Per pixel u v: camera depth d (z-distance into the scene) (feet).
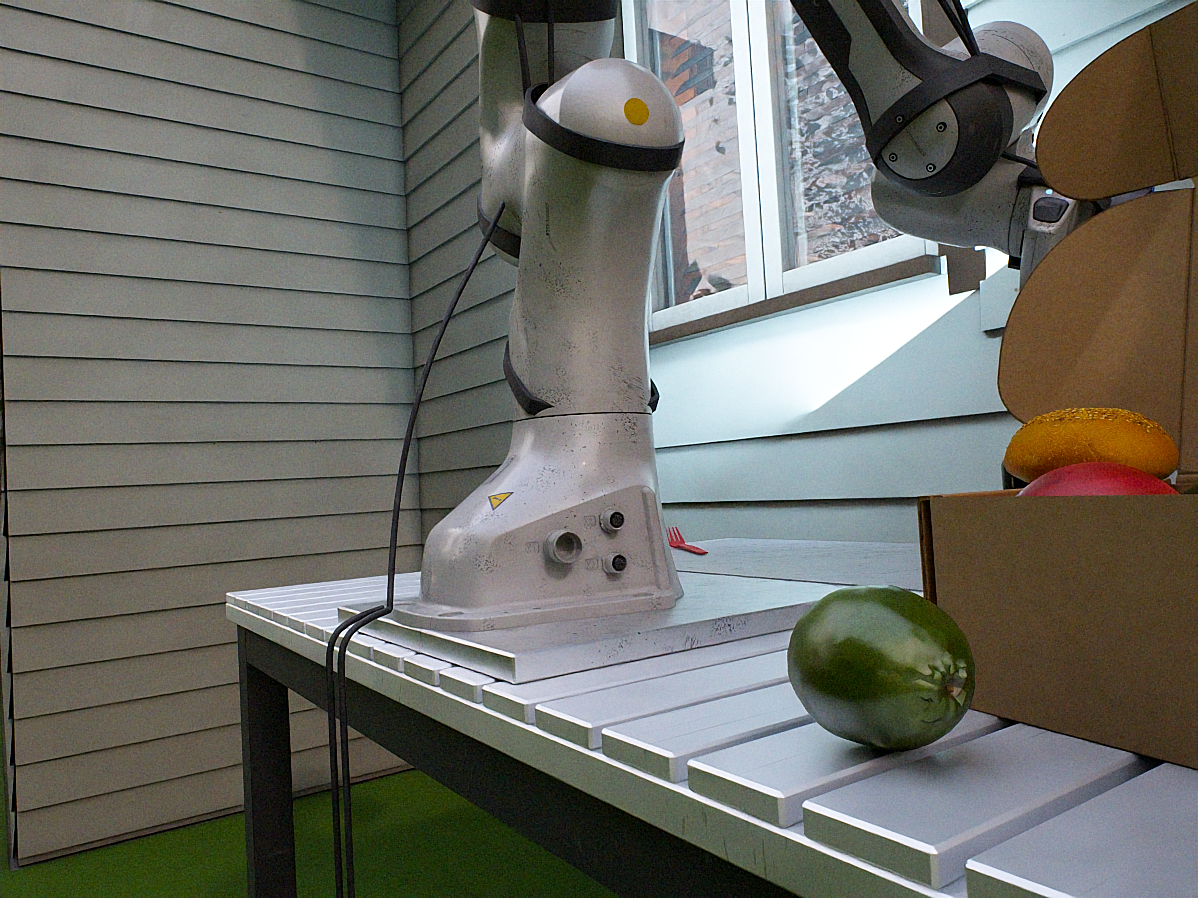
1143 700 0.986
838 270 4.812
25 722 7.172
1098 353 1.563
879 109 2.132
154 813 7.653
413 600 2.150
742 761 1.051
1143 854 0.748
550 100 1.930
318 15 8.982
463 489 8.414
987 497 1.175
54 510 7.373
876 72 2.108
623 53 6.365
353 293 8.987
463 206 8.278
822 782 0.976
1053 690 1.093
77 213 7.607
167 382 7.937
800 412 4.890
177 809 7.758
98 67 7.788
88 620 7.475
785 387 4.995
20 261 7.336
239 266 8.366
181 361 8.029
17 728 7.137
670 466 5.853
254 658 3.176
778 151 5.204
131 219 7.849
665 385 5.889
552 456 2.045
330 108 8.974
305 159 8.805
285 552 8.432
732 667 1.572
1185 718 0.944
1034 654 1.116
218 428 8.160
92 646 7.465
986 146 2.050
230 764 8.027
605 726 1.266
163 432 7.886
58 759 7.287
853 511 4.626
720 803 1.025
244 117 8.480
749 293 5.375
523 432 2.131
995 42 2.154
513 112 2.259
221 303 8.251
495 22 2.140
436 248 8.813
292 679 2.739
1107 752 1.010
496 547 1.894
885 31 2.061
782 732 1.160
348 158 9.074
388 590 1.931
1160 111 1.559
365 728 2.167
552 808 1.409
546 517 1.947
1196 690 0.932
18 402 7.284
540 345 2.088
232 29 8.476
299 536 8.531
